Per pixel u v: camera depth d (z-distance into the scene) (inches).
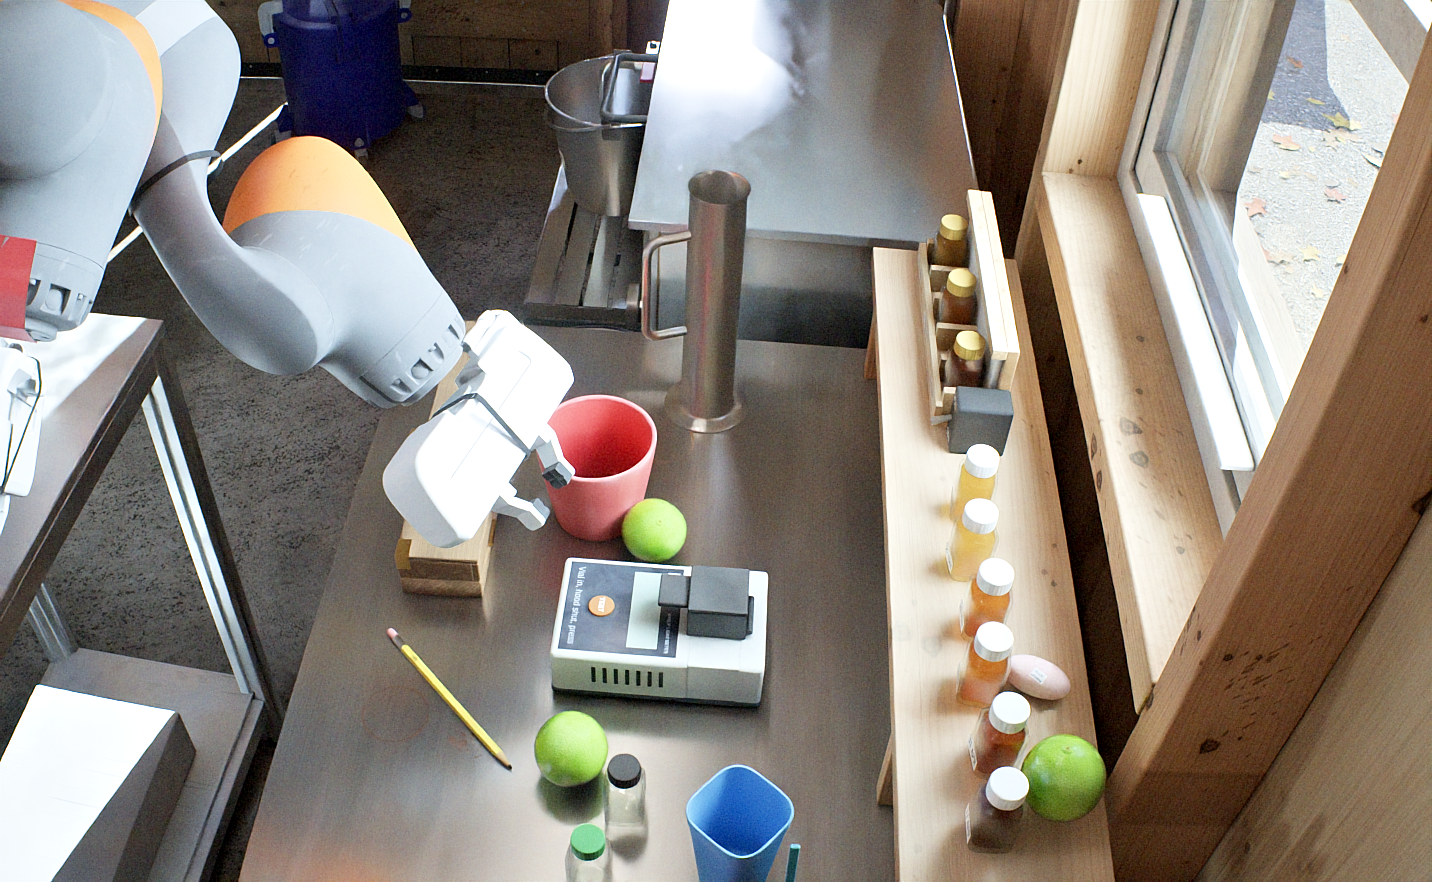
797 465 50.81
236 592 71.39
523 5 132.33
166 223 34.11
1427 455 24.16
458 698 42.56
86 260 27.66
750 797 37.38
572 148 90.46
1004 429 41.93
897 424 43.73
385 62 123.02
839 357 55.40
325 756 40.66
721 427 51.88
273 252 34.92
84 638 85.84
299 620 88.25
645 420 46.85
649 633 42.05
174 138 33.56
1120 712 45.33
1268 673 29.21
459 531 37.80
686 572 43.94
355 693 42.44
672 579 42.17
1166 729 30.96
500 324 42.21
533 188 125.75
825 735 42.25
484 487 38.94
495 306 112.84
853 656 44.53
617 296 87.94
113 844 64.65
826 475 50.51
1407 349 22.38
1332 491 25.01
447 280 115.14
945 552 39.41
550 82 91.52
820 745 41.97
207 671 78.26
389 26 121.47
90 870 63.41
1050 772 31.88
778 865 38.86
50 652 77.03
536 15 133.09
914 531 40.40
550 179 126.96
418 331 37.49
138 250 116.99
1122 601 35.16
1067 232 45.65
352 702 42.18
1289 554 26.35
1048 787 31.86
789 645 44.75
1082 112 46.65
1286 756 31.12
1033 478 42.25
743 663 41.43
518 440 40.29
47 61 25.07
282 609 88.82
